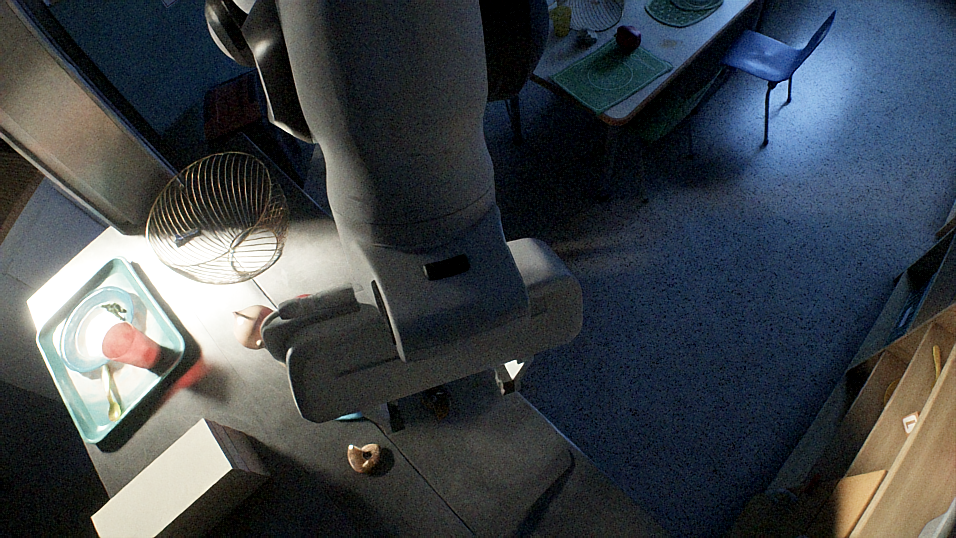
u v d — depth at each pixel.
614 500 0.685
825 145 1.983
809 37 2.289
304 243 0.963
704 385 1.614
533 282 0.297
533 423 0.750
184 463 0.673
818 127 2.030
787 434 1.504
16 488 1.746
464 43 0.192
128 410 0.826
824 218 1.829
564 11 1.713
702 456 1.515
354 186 0.220
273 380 0.839
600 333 1.745
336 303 0.279
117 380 0.875
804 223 1.832
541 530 0.680
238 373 0.854
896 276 1.670
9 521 1.681
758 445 1.503
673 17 1.728
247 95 1.832
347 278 0.913
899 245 1.734
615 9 1.790
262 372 0.848
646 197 1.944
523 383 1.700
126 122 1.043
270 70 0.227
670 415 1.586
